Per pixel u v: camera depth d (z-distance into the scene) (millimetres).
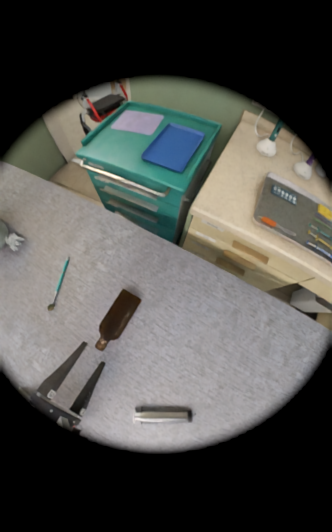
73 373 390
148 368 397
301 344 408
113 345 413
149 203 777
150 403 372
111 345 413
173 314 437
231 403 369
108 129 708
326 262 445
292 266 524
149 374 393
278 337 417
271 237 477
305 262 453
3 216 534
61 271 472
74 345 412
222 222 496
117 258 485
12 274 468
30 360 396
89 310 440
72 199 550
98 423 353
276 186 528
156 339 419
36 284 460
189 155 645
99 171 632
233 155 581
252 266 636
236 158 576
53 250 492
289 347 407
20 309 437
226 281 464
